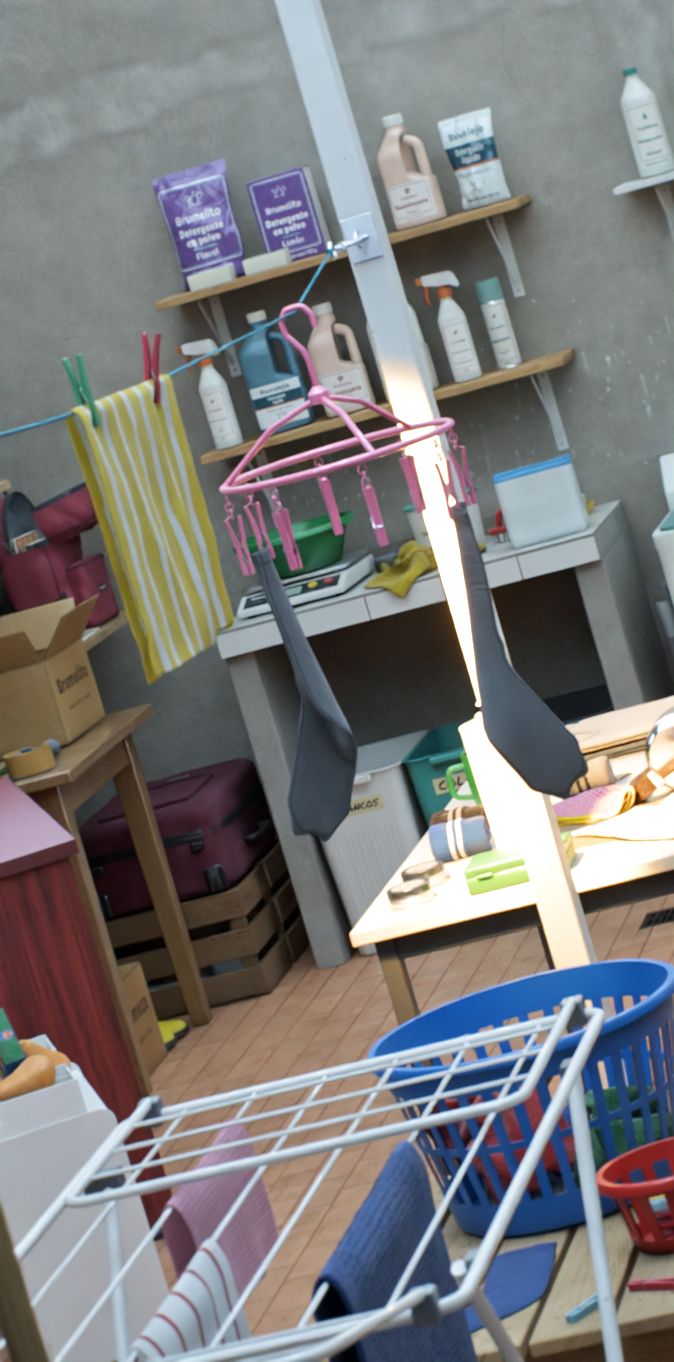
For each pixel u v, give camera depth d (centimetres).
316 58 535.0
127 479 398.1
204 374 957.2
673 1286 472.4
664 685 954.4
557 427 961.4
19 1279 295.7
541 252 955.0
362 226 537.6
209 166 959.8
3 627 924.7
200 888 935.2
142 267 974.0
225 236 958.7
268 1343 339.0
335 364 953.2
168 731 994.5
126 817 917.5
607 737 660.3
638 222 949.3
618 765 652.4
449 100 952.3
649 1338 471.3
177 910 920.8
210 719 991.9
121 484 394.9
